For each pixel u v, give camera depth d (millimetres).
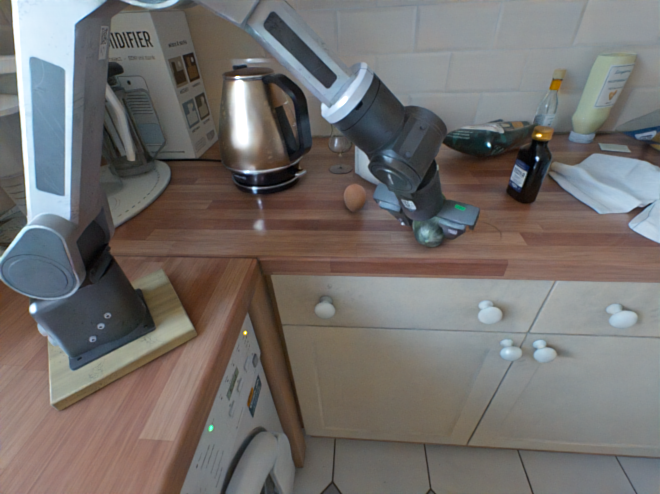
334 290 580
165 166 822
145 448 296
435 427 905
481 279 537
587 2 744
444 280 545
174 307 416
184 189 729
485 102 889
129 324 376
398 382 770
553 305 563
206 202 675
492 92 874
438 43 812
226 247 544
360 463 1052
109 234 357
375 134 284
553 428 858
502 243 523
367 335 655
